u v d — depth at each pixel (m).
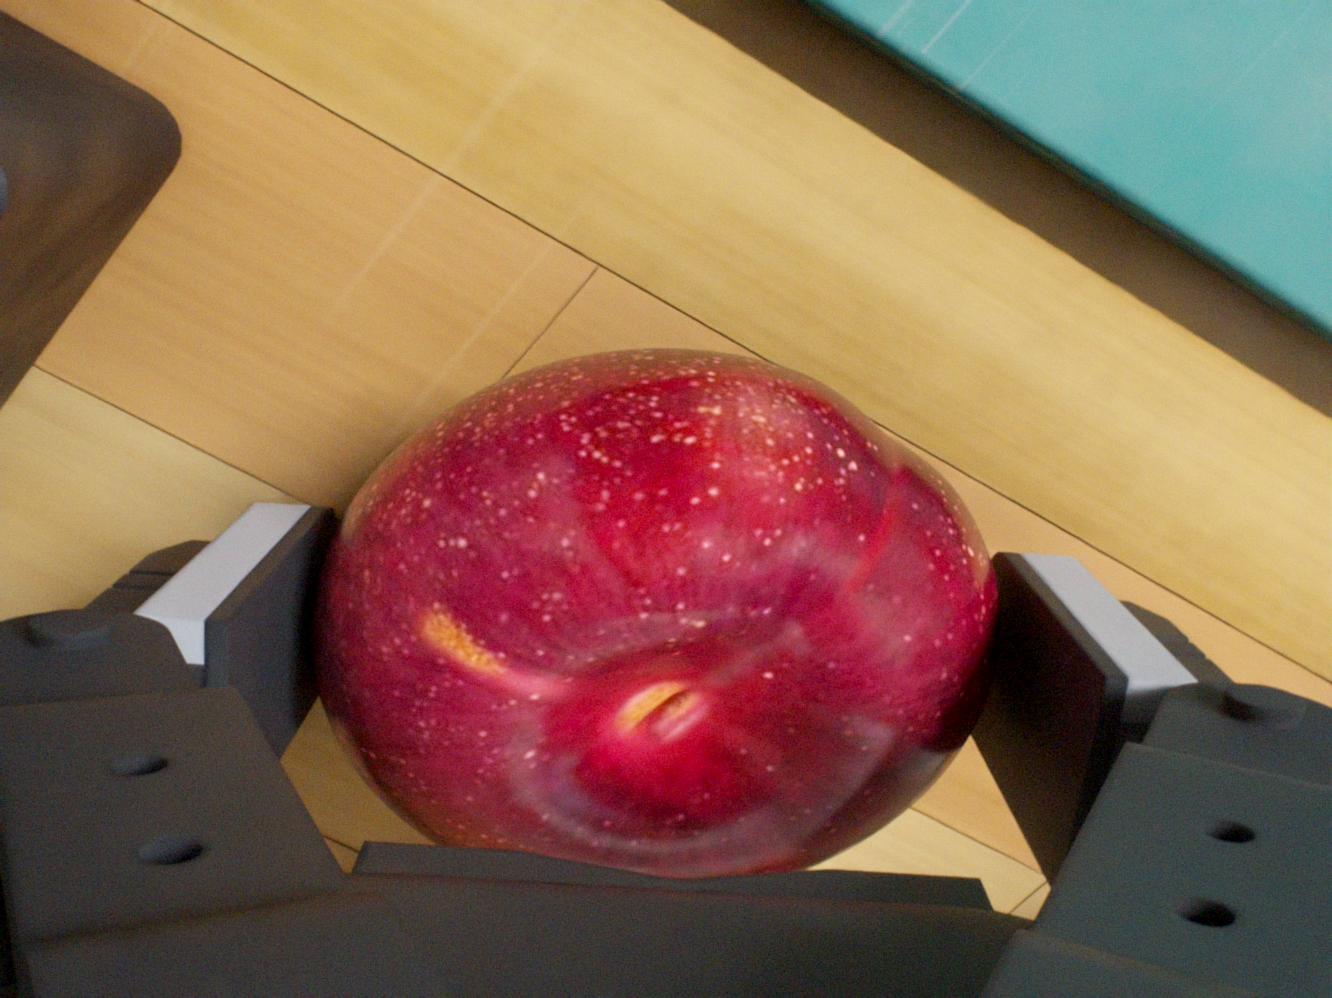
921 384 0.152
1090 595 0.125
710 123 0.141
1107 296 0.149
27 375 0.150
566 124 0.141
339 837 0.175
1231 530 0.160
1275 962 0.059
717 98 0.140
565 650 0.111
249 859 0.061
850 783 0.120
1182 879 0.065
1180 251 0.147
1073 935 0.060
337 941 0.051
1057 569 0.132
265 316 0.148
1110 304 0.149
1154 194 0.137
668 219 0.145
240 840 0.062
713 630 0.112
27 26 0.133
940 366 0.151
